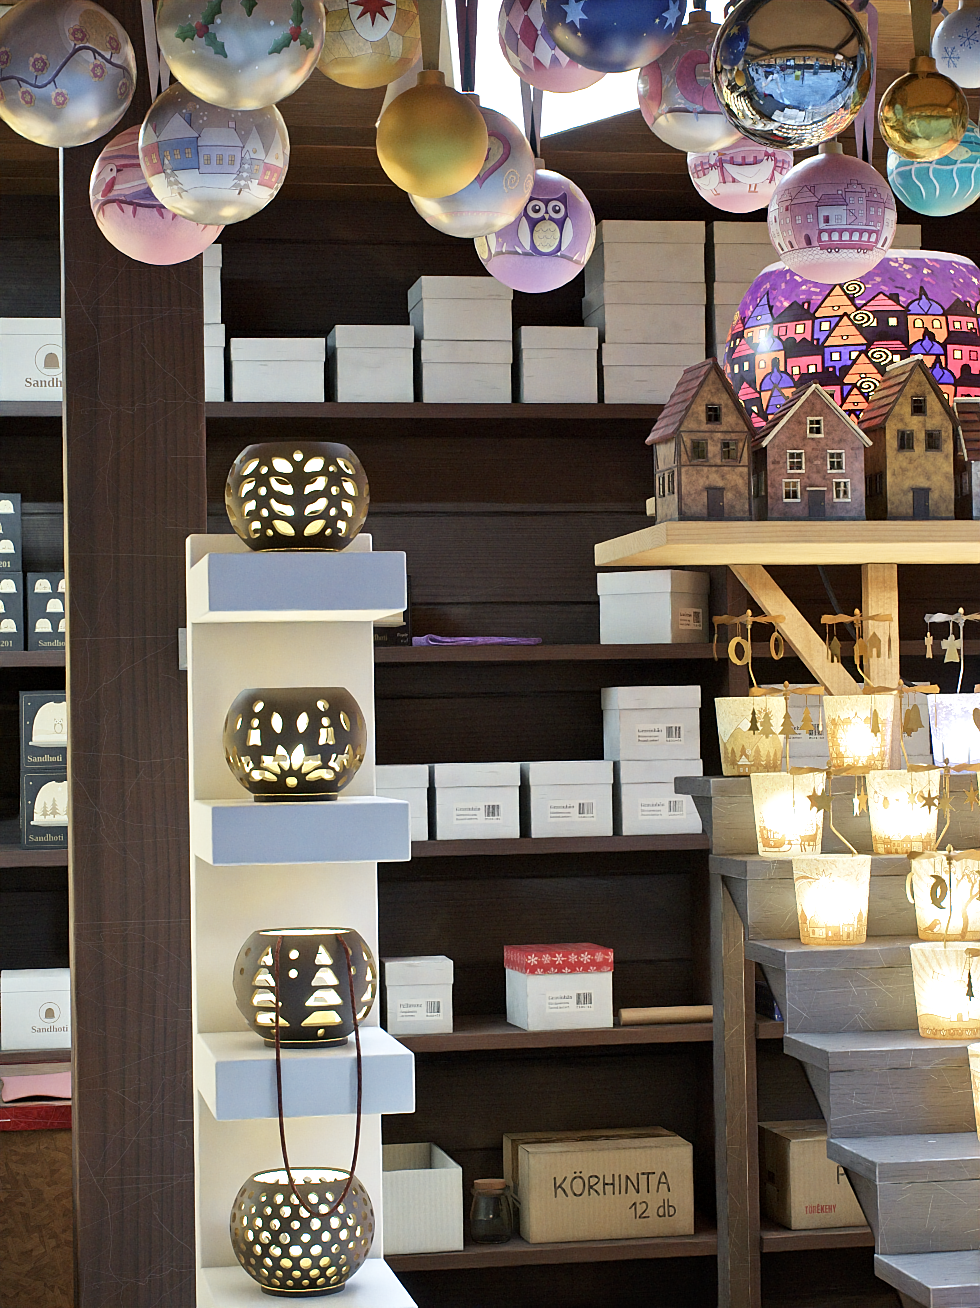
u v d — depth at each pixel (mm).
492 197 1582
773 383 2627
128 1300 1895
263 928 1736
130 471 1914
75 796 1900
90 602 1906
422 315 3739
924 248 4112
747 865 2471
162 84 1696
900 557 2667
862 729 2653
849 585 4073
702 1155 3962
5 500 3625
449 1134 3936
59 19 1531
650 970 3998
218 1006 1729
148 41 1695
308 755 1618
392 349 3724
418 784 3706
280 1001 1614
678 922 4008
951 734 2678
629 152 3651
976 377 2608
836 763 2670
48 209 3875
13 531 3626
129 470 1914
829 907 2390
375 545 3945
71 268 1911
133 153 1655
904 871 2498
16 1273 2052
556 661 3803
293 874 1740
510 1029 3748
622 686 4005
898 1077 2242
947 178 1756
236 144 1544
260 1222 1682
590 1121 3975
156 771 1910
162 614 1915
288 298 3933
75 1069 1895
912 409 2495
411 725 3946
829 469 2475
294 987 1612
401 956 3932
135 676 1910
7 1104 2073
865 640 2760
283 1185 1621
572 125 2300
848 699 2654
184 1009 1909
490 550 3975
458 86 2187
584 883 3985
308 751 1617
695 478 2449
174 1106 1905
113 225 1668
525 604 3987
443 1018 3719
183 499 1920
